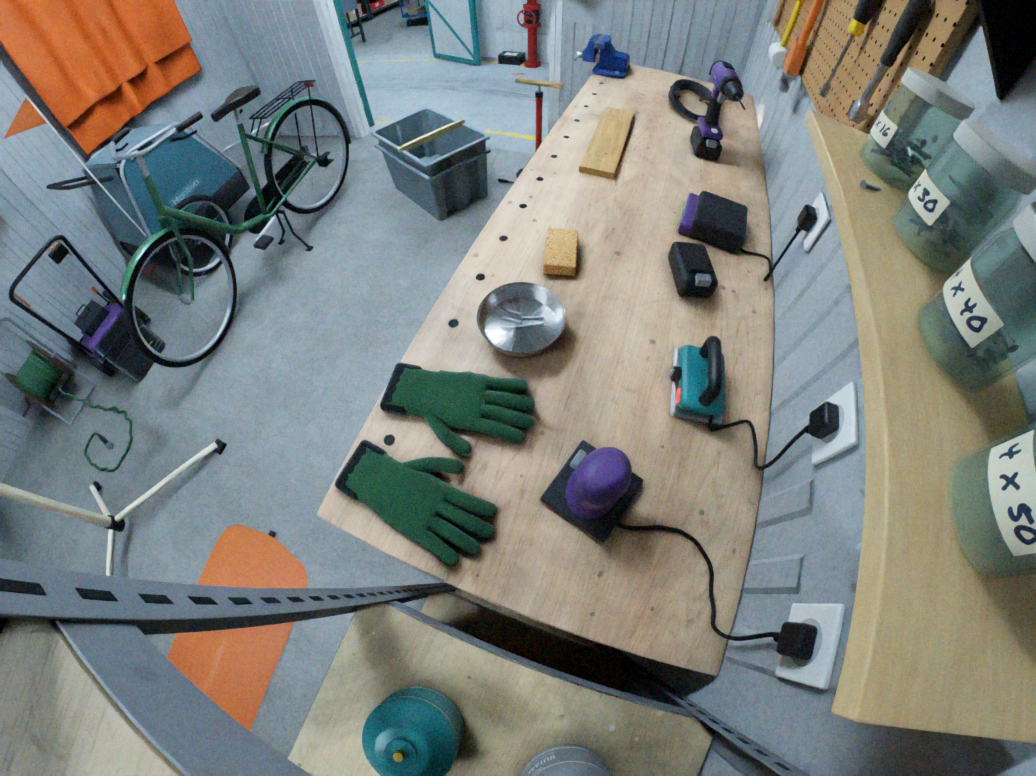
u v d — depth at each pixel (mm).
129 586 140
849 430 355
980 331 131
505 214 848
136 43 1456
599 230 810
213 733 90
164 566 1329
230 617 184
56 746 61
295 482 1502
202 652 1156
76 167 1553
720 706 381
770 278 731
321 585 1307
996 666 88
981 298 127
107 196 1586
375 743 309
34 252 1489
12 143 1134
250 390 1723
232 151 2637
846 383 400
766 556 453
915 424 153
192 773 67
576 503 514
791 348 578
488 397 615
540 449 594
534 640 771
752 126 1057
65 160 1466
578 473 472
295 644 1200
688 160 941
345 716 386
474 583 508
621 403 621
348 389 1692
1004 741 83
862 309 199
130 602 129
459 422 600
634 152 960
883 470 147
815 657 265
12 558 1292
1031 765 65
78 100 1311
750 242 783
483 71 3308
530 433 607
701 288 682
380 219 2226
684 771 330
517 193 883
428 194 2033
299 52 2175
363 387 1693
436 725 328
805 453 451
